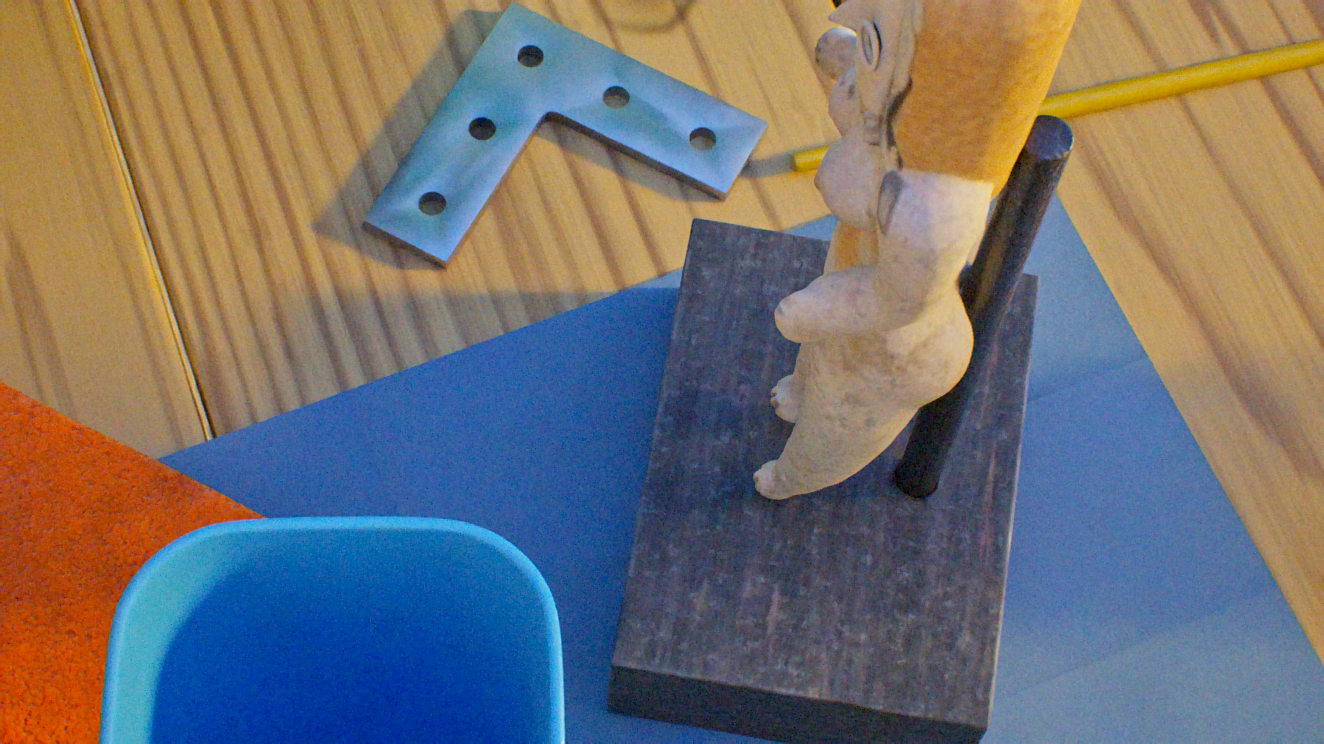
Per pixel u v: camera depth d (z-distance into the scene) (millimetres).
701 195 493
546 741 346
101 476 457
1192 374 481
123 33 503
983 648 422
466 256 485
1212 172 501
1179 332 485
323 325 477
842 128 334
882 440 377
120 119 494
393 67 502
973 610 425
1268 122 507
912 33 289
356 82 500
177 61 500
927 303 324
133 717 348
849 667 420
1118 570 462
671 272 485
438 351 475
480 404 469
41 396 467
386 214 483
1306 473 473
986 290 360
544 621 347
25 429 462
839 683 418
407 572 365
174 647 365
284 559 359
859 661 420
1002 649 454
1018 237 344
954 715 417
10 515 453
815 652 420
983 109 297
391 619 380
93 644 443
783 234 455
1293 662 455
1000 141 306
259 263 482
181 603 359
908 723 421
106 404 467
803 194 494
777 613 423
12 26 502
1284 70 511
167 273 480
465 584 366
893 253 317
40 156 489
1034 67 290
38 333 472
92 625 445
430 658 393
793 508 431
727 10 512
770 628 422
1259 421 478
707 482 433
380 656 394
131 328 474
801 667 419
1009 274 354
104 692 339
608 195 492
